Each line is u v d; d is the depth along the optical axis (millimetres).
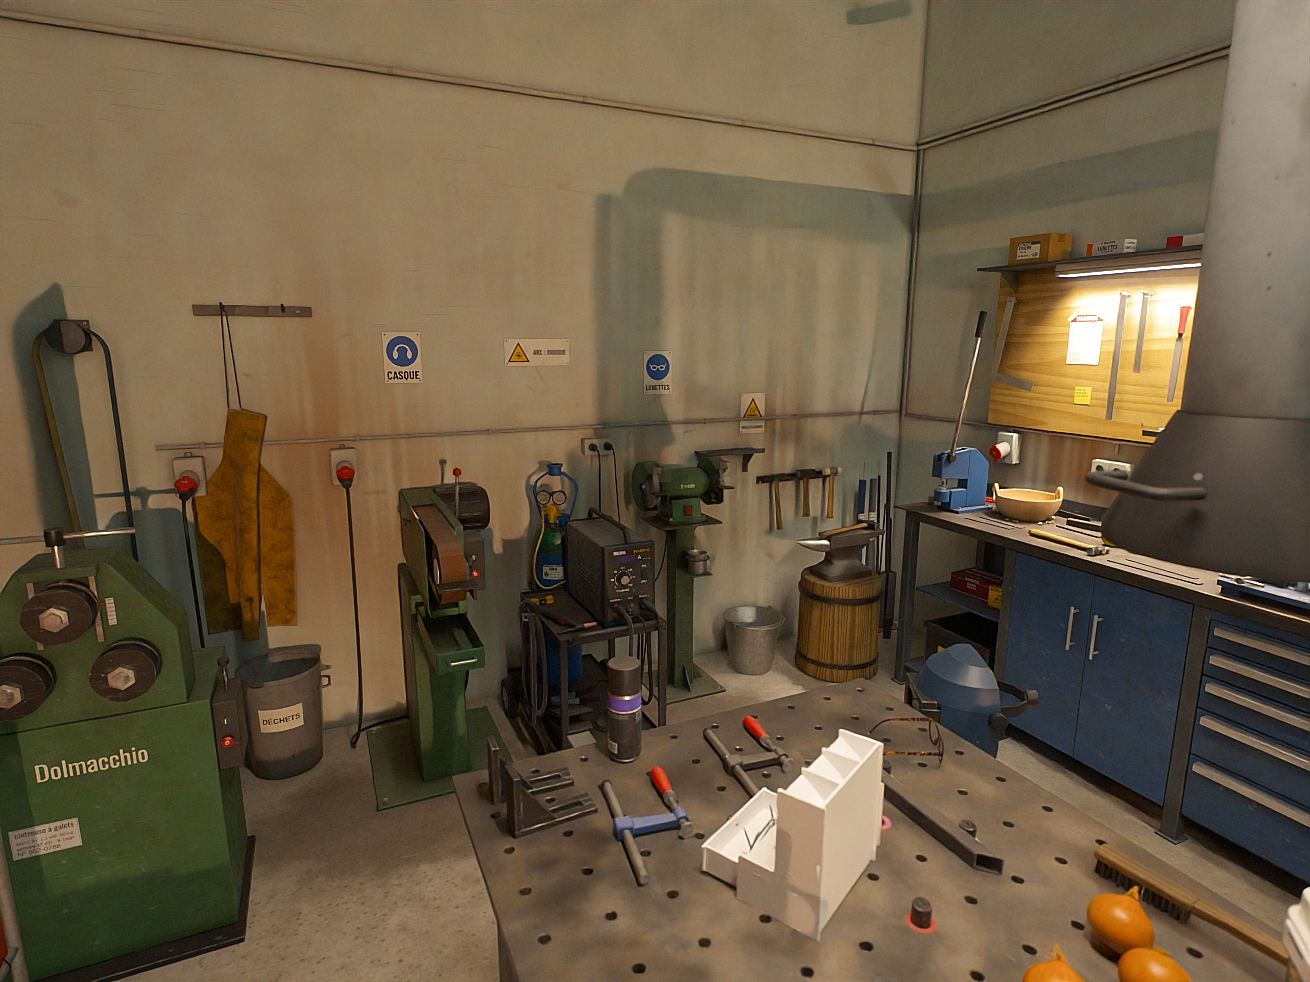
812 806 989
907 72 3874
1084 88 3105
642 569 2738
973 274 3727
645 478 3292
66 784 1862
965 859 1169
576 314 3340
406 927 2117
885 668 3802
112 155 2537
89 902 1932
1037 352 3388
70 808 1876
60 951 1924
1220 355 904
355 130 2836
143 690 1820
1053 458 3403
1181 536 899
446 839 2491
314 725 2885
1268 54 835
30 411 2565
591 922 1049
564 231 3250
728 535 3908
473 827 1253
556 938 1021
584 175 3243
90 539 2705
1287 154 831
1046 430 3425
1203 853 2431
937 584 3587
